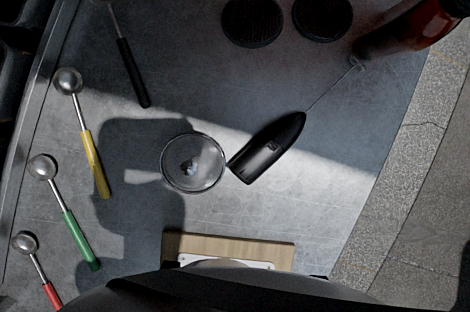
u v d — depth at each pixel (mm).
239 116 484
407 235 1389
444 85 1291
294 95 478
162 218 509
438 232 1385
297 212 503
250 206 503
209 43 470
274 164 493
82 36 471
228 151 492
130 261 521
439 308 1443
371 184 495
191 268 59
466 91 1291
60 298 536
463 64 1275
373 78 472
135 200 506
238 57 472
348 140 486
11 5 419
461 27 1251
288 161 492
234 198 502
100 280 528
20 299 539
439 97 1299
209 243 498
